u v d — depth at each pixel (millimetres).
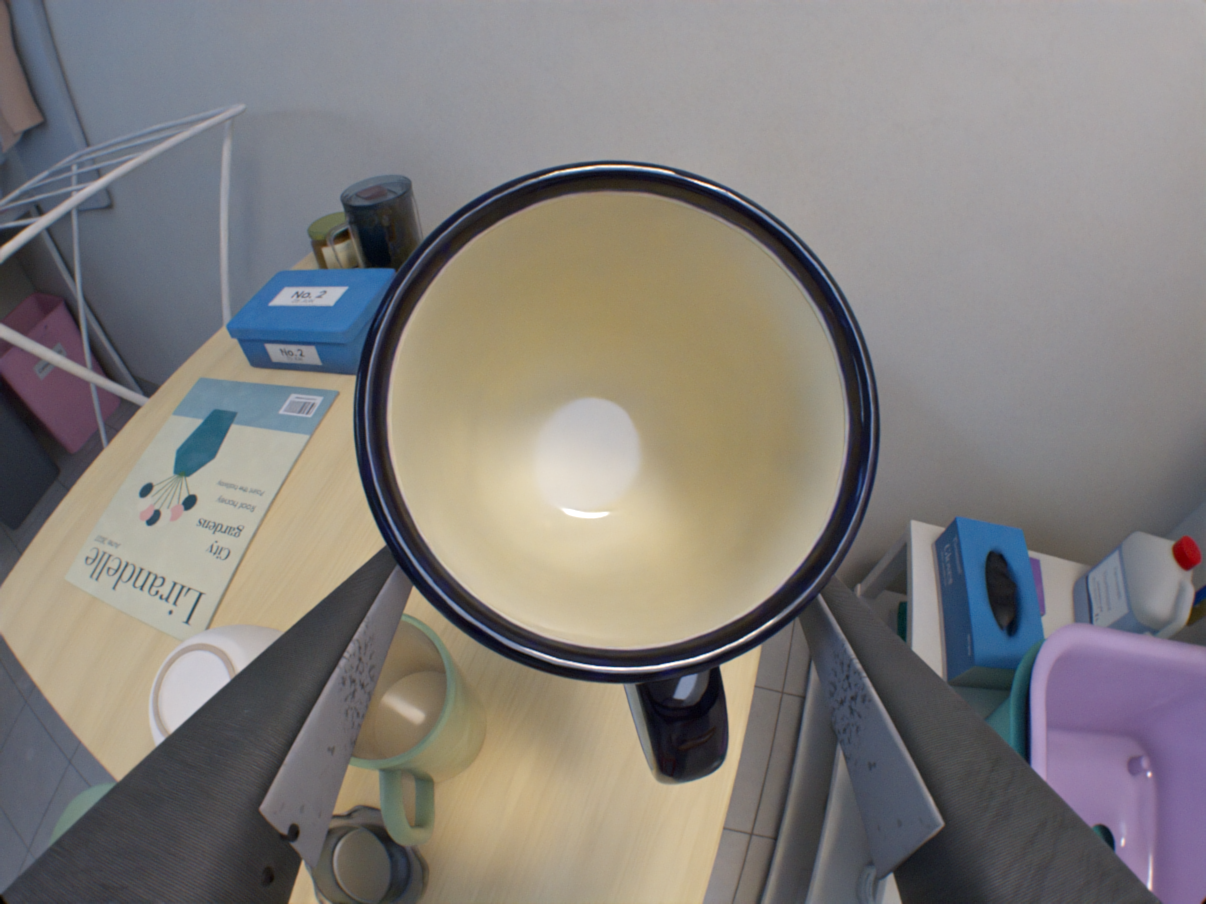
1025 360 521
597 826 249
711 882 732
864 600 830
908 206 460
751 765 880
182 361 1274
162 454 419
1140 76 248
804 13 359
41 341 1130
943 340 553
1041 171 368
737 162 496
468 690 249
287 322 460
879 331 580
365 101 553
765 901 661
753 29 387
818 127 438
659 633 82
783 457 108
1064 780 397
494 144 562
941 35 324
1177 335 393
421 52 488
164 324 1156
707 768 86
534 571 126
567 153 547
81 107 638
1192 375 409
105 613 307
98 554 339
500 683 306
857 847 562
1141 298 394
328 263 615
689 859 236
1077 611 560
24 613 291
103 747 237
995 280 472
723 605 85
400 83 524
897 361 599
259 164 669
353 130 590
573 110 505
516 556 129
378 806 249
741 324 111
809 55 388
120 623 304
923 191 441
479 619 71
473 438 141
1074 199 369
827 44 374
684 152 506
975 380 571
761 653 1036
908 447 689
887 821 51
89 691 262
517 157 567
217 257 871
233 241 822
